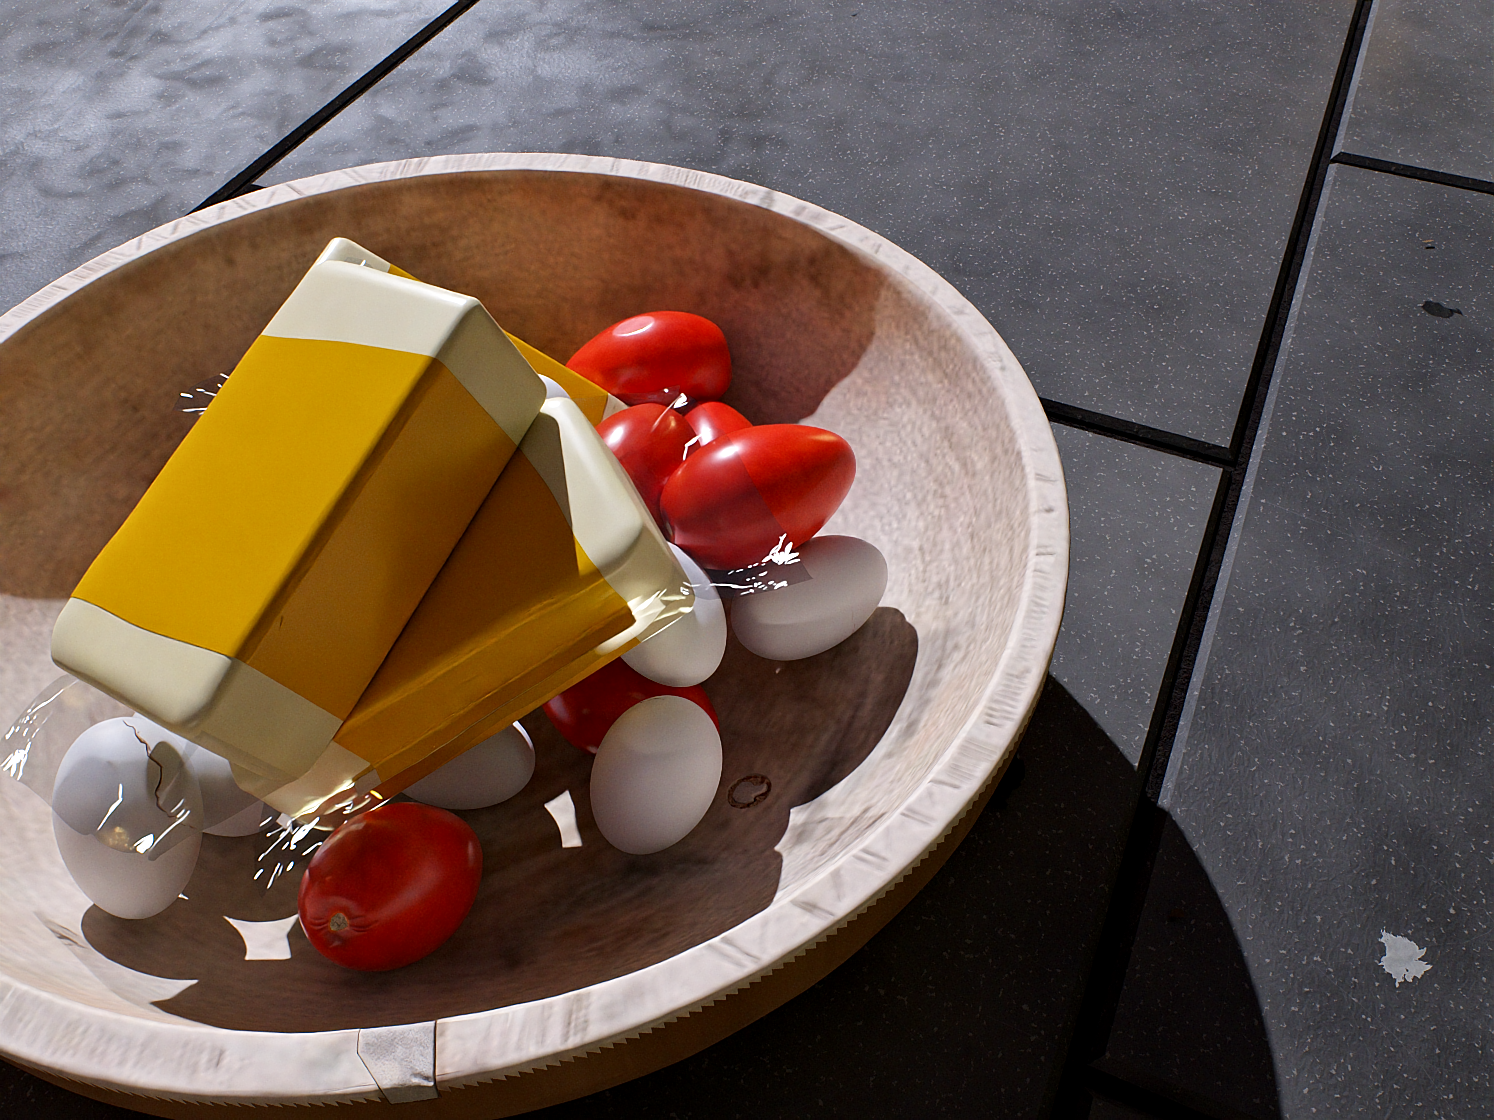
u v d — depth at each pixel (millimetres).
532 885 423
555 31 883
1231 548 562
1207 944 440
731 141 786
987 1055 416
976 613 427
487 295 573
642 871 420
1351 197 736
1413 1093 406
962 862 462
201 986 364
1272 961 436
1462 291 677
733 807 435
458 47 870
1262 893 452
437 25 898
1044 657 376
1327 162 771
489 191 557
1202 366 640
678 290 562
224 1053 303
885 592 477
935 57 851
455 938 402
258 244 540
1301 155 766
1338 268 692
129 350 518
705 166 767
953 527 465
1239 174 753
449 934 382
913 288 496
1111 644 526
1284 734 496
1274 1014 424
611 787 397
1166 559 556
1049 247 708
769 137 788
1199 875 457
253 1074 299
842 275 520
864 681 454
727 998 315
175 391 529
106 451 508
